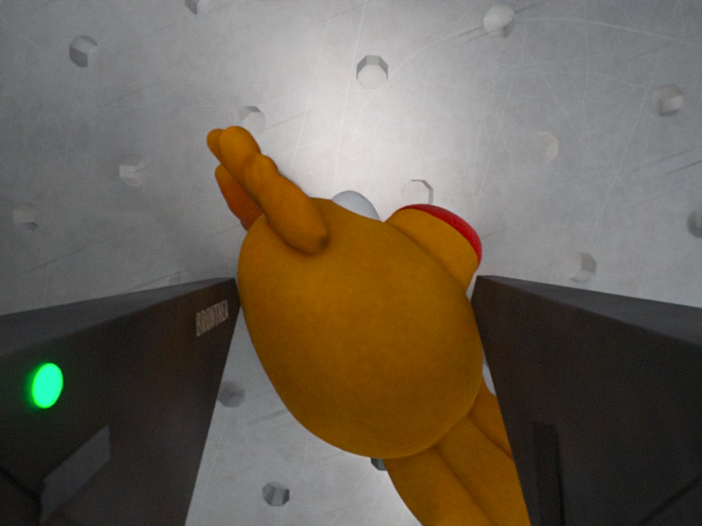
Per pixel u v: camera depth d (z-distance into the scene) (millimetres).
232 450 193
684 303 177
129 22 169
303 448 191
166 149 176
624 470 56
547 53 166
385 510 194
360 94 170
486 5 164
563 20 164
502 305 105
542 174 172
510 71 167
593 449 64
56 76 173
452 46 167
